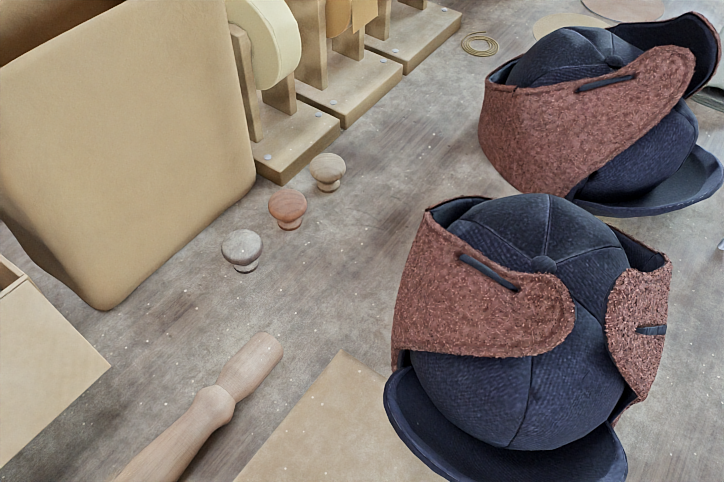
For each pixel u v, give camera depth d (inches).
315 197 22.99
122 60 14.95
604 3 33.25
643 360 13.20
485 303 14.44
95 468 16.10
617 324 11.97
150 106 16.56
